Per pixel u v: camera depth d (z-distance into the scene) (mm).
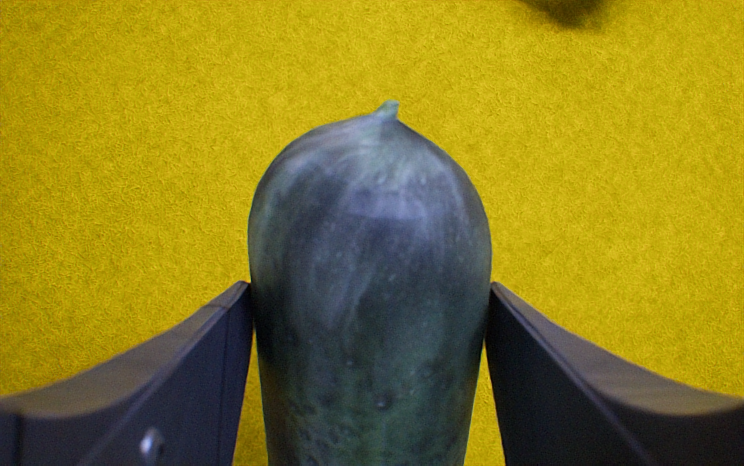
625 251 261
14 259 235
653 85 268
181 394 95
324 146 124
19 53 241
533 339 111
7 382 231
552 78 263
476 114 259
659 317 260
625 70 267
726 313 264
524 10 264
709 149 268
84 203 240
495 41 262
